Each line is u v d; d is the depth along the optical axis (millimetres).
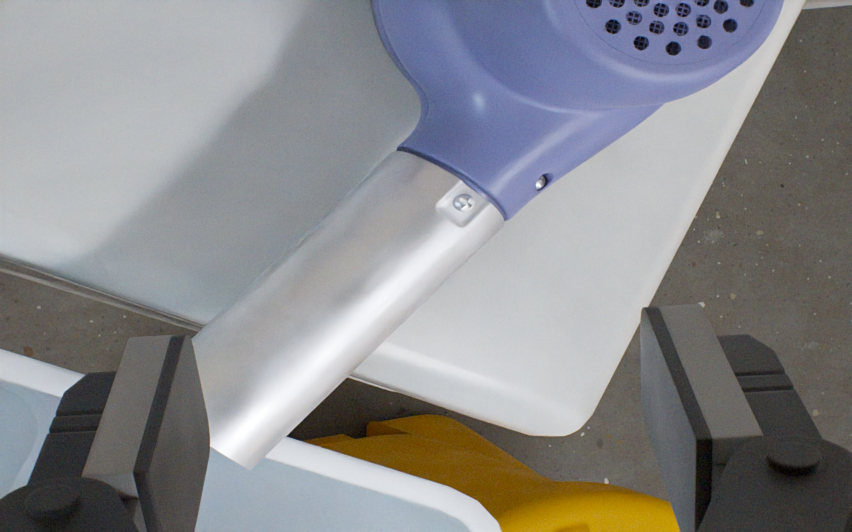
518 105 366
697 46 340
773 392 171
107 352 1270
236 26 386
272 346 352
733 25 348
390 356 422
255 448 355
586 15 328
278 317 354
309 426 1370
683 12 342
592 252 448
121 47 373
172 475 169
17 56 361
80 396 180
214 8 383
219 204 390
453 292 427
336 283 356
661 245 461
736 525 140
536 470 1497
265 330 353
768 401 170
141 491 158
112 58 372
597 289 451
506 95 365
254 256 397
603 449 1533
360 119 406
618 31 332
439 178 363
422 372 428
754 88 472
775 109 1582
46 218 369
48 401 682
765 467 149
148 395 172
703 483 159
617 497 1051
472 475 1145
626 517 1048
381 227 360
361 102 406
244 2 386
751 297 1600
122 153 376
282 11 392
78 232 374
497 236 432
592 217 447
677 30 342
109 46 371
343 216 365
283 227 400
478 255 430
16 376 361
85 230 374
